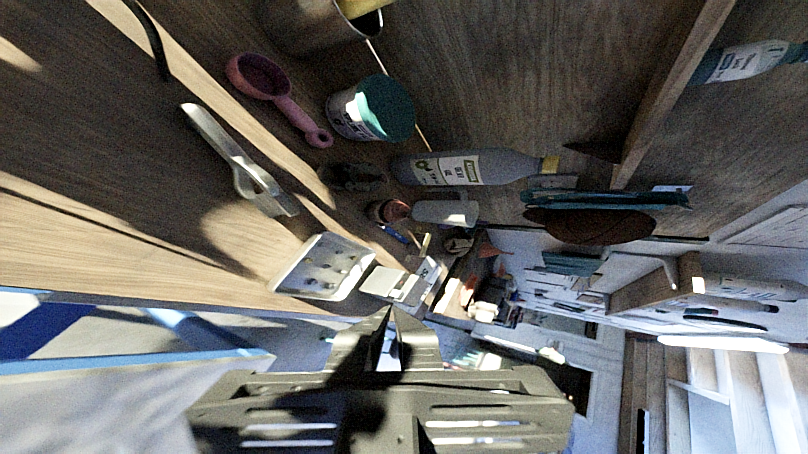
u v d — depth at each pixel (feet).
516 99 1.168
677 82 0.719
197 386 0.944
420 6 0.900
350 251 1.276
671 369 9.276
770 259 2.143
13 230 0.488
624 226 1.710
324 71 0.952
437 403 0.329
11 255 0.492
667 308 3.465
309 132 0.897
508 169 1.129
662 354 10.950
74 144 0.524
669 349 9.690
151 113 0.605
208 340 1.295
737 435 5.746
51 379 0.649
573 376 23.644
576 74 0.993
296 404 0.328
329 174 1.076
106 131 0.555
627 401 12.604
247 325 3.945
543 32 0.883
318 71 0.932
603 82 0.997
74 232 0.549
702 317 4.713
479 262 3.256
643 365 12.164
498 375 0.387
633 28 0.811
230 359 1.050
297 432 0.342
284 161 0.901
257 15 0.732
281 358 4.625
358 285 1.332
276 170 0.885
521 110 1.219
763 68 0.691
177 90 0.633
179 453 0.943
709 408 8.299
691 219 1.735
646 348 12.583
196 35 0.640
